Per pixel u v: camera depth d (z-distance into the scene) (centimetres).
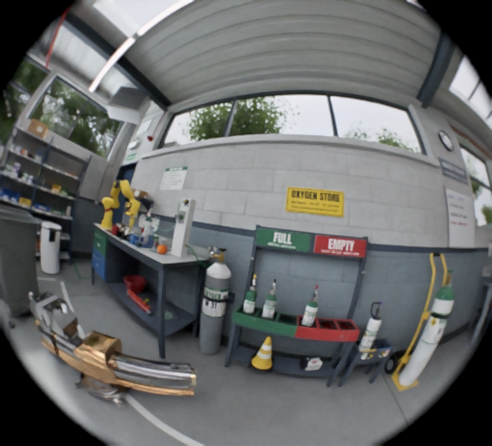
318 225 115.0
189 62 147.0
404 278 76.7
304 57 120.6
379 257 91.4
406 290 72.7
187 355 90.2
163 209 173.1
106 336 41.3
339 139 116.8
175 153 188.8
